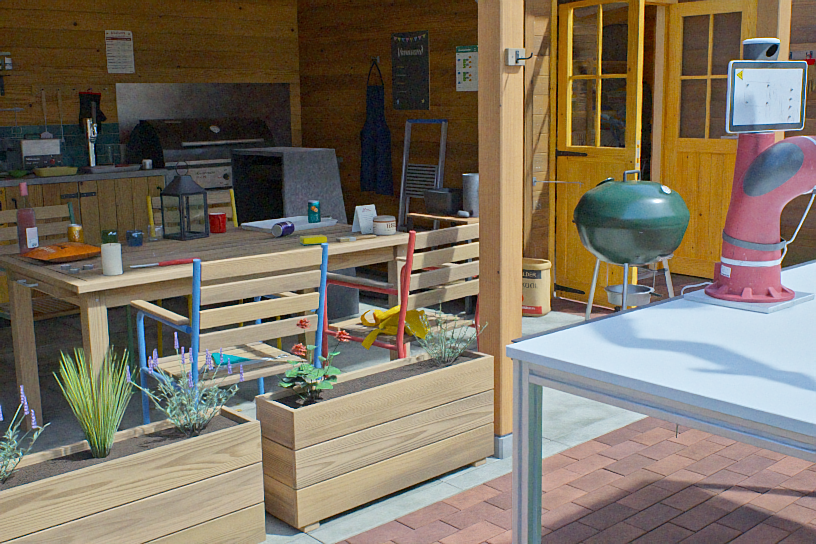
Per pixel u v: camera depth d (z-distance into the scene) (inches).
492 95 132.91
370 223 172.22
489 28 131.63
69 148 257.91
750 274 88.09
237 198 232.61
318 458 117.81
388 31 270.54
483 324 140.45
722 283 90.32
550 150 244.37
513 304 138.93
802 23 247.68
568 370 71.21
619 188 183.13
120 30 263.75
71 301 136.28
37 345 212.78
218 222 173.73
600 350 73.98
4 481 95.81
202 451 106.39
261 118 297.77
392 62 270.49
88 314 130.15
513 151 134.75
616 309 233.92
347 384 127.69
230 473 109.29
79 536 97.74
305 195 222.08
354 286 145.52
